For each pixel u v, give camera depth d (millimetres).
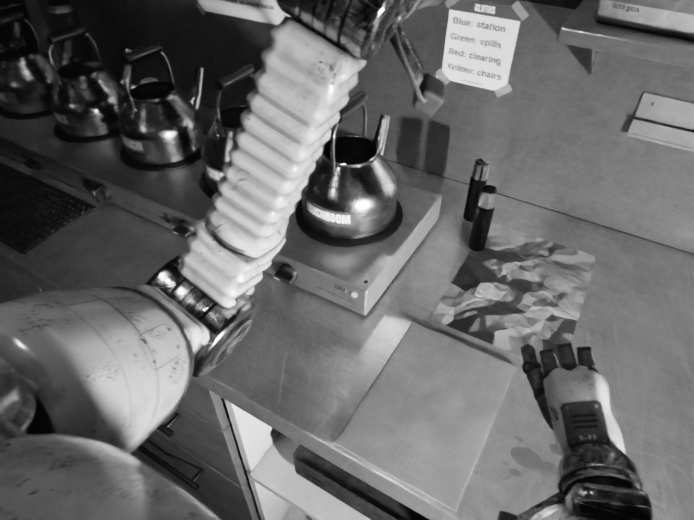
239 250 410
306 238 846
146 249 922
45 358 256
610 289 847
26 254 911
